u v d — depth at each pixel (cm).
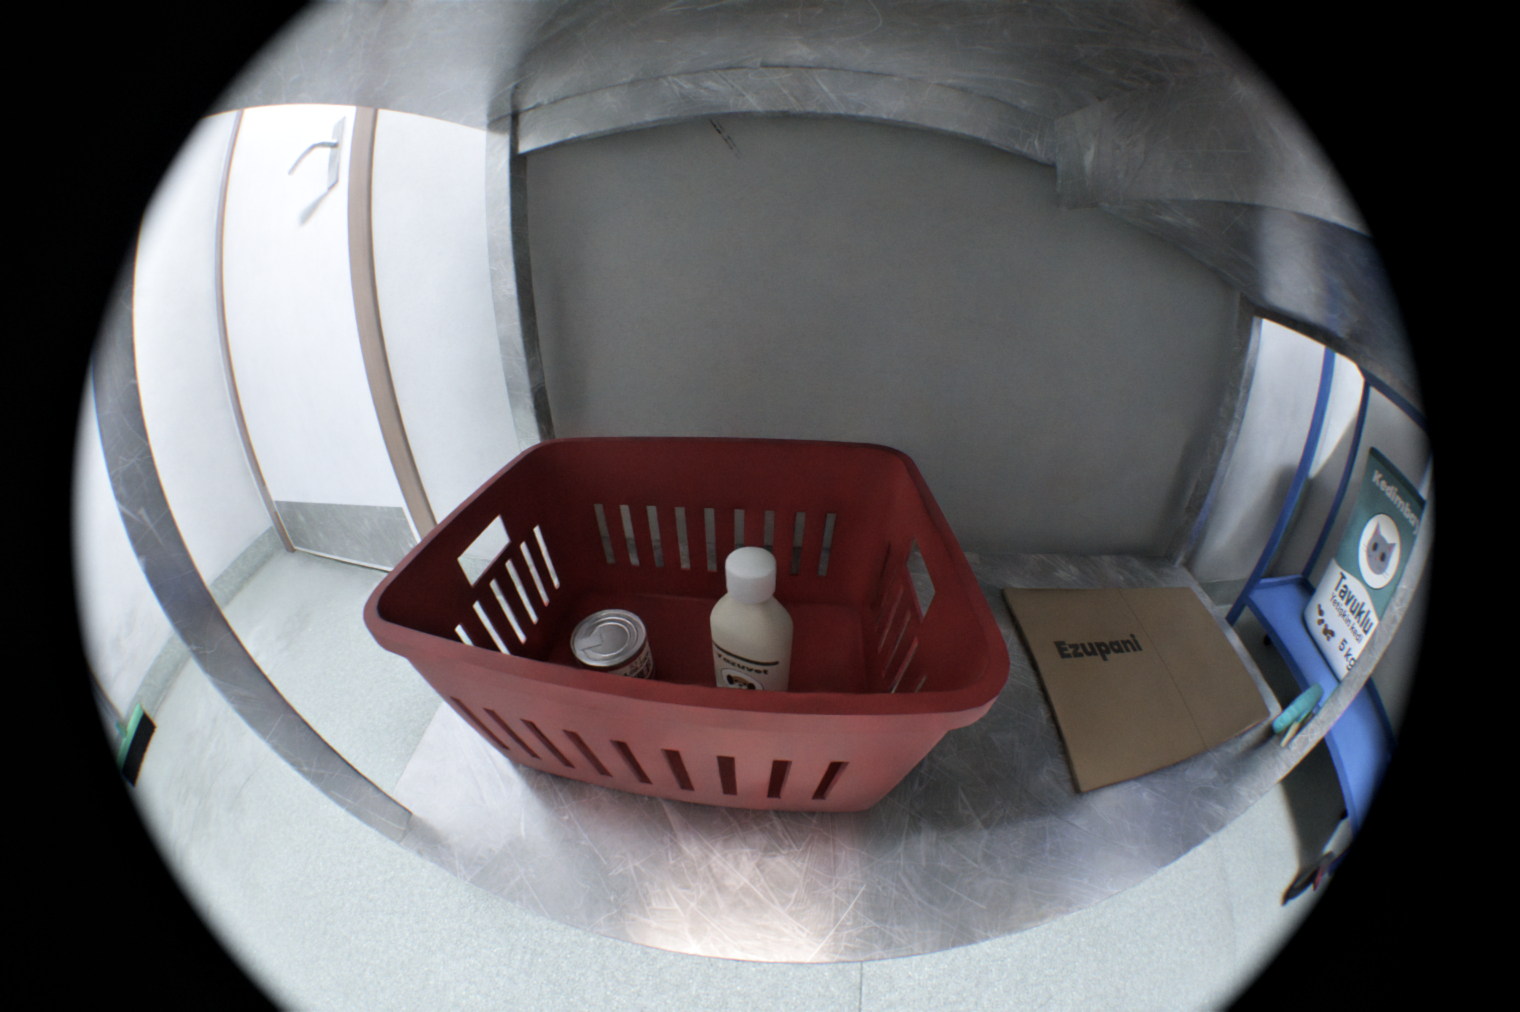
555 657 41.7
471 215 39.6
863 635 44.7
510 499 37.1
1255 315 25.0
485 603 32.7
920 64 21.2
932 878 22.4
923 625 27.9
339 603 70.2
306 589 72.3
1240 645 33.1
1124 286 36.7
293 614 63.6
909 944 17.9
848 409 52.4
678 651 43.4
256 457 66.8
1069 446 50.8
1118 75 9.6
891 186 36.7
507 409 55.8
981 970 22.6
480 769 29.3
